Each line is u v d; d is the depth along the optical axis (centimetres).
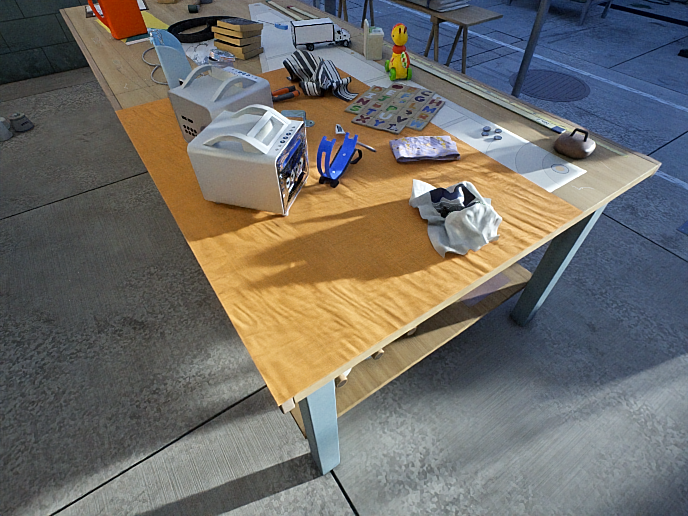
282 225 87.7
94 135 272.9
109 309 169.1
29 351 155.2
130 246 196.0
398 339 133.3
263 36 176.9
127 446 130.1
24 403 140.6
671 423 133.7
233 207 92.3
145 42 172.9
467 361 150.5
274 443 130.4
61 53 344.0
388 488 120.9
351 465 125.5
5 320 165.6
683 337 157.0
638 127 273.9
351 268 78.5
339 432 132.6
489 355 152.2
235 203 89.0
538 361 150.3
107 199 222.6
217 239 84.7
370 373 124.8
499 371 147.5
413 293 74.0
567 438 130.7
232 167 80.9
